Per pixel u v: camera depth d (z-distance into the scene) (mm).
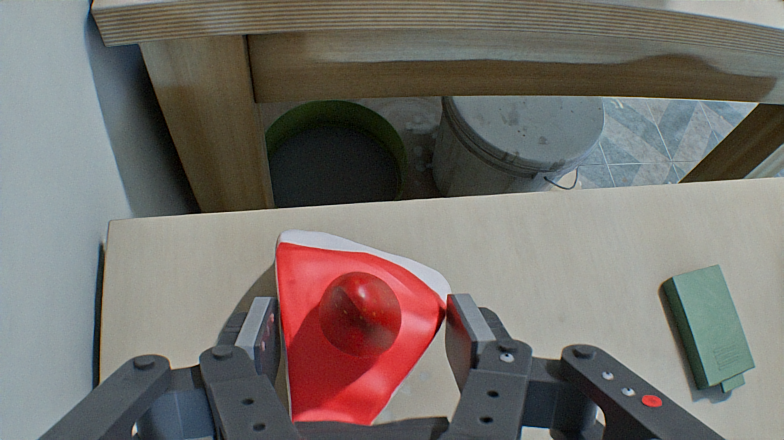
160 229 235
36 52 175
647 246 262
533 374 124
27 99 169
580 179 1262
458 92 375
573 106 824
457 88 371
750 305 254
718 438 85
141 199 322
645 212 272
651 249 262
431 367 222
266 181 452
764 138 511
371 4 247
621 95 400
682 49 353
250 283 229
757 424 222
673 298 245
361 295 128
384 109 1083
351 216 250
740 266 264
